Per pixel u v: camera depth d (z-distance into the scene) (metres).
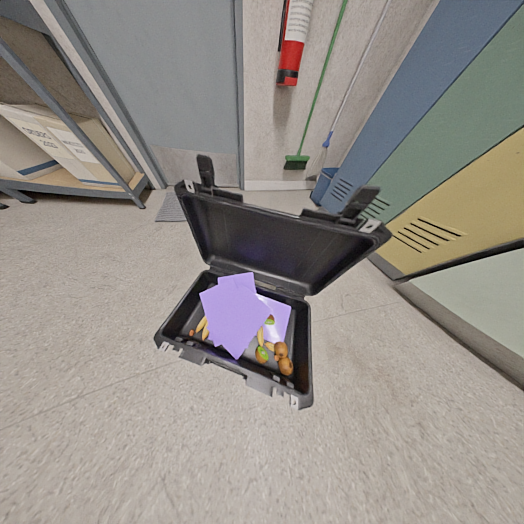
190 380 0.411
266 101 0.939
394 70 1.014
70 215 0.844
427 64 0.587
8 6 0.613
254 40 0.791
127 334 0.475
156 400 0.385
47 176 0.855
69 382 0.405
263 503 0.318
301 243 0.358
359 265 0.797
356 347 0.510
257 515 0.312
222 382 0.412
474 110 0.503
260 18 0.763
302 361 0.396
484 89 0.494
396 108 0.652
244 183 1.314
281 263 0.449
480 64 0.504
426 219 0.581
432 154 0.564
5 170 0.772
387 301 0.652
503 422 0.449
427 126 0.576
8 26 0.721
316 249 0.359
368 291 0.680
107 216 0.878
